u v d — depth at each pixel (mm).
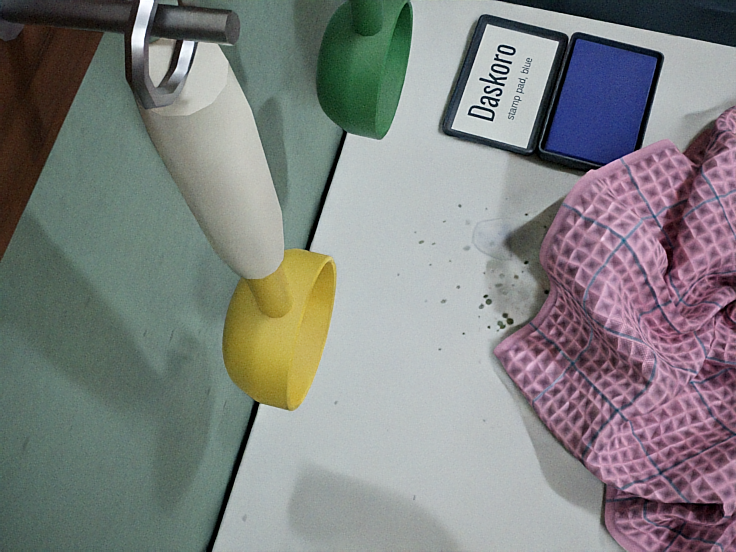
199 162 208
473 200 590
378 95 370
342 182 598
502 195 590
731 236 535
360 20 358
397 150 605
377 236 583
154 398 382
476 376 547
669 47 627
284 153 491
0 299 246
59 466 307
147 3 171
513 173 596
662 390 490
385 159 603
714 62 621
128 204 312
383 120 415
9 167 204
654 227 559
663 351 519
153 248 343
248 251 257
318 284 374
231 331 331
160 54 198
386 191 594
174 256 366
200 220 243
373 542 514
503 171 597
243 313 329
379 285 570
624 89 604
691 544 494
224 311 451
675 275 536
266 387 332
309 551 513
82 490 330
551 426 518
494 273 571
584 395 511
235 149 210
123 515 378
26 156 210
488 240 579
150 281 347
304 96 504
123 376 343
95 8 180
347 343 557
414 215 587
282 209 515
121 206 307
